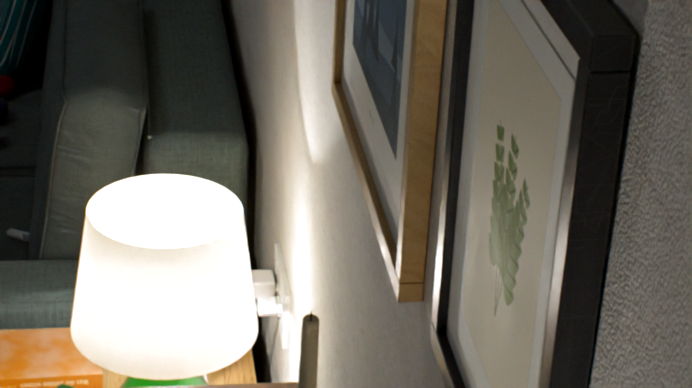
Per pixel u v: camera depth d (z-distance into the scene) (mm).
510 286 872
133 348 1867
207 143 2441
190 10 2919
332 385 1712
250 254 2725
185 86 2605
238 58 2920
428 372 1183
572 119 719
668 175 664
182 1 2959
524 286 841
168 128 2457
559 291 749
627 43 688
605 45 687
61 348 2248
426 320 1187
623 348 727
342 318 1628
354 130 1428
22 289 2380
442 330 1053
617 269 734
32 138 3182
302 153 1952
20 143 3157
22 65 3373
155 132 2451
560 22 734
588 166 715
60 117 2403
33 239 2546
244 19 2775
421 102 1118
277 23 2223
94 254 1862
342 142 1609
